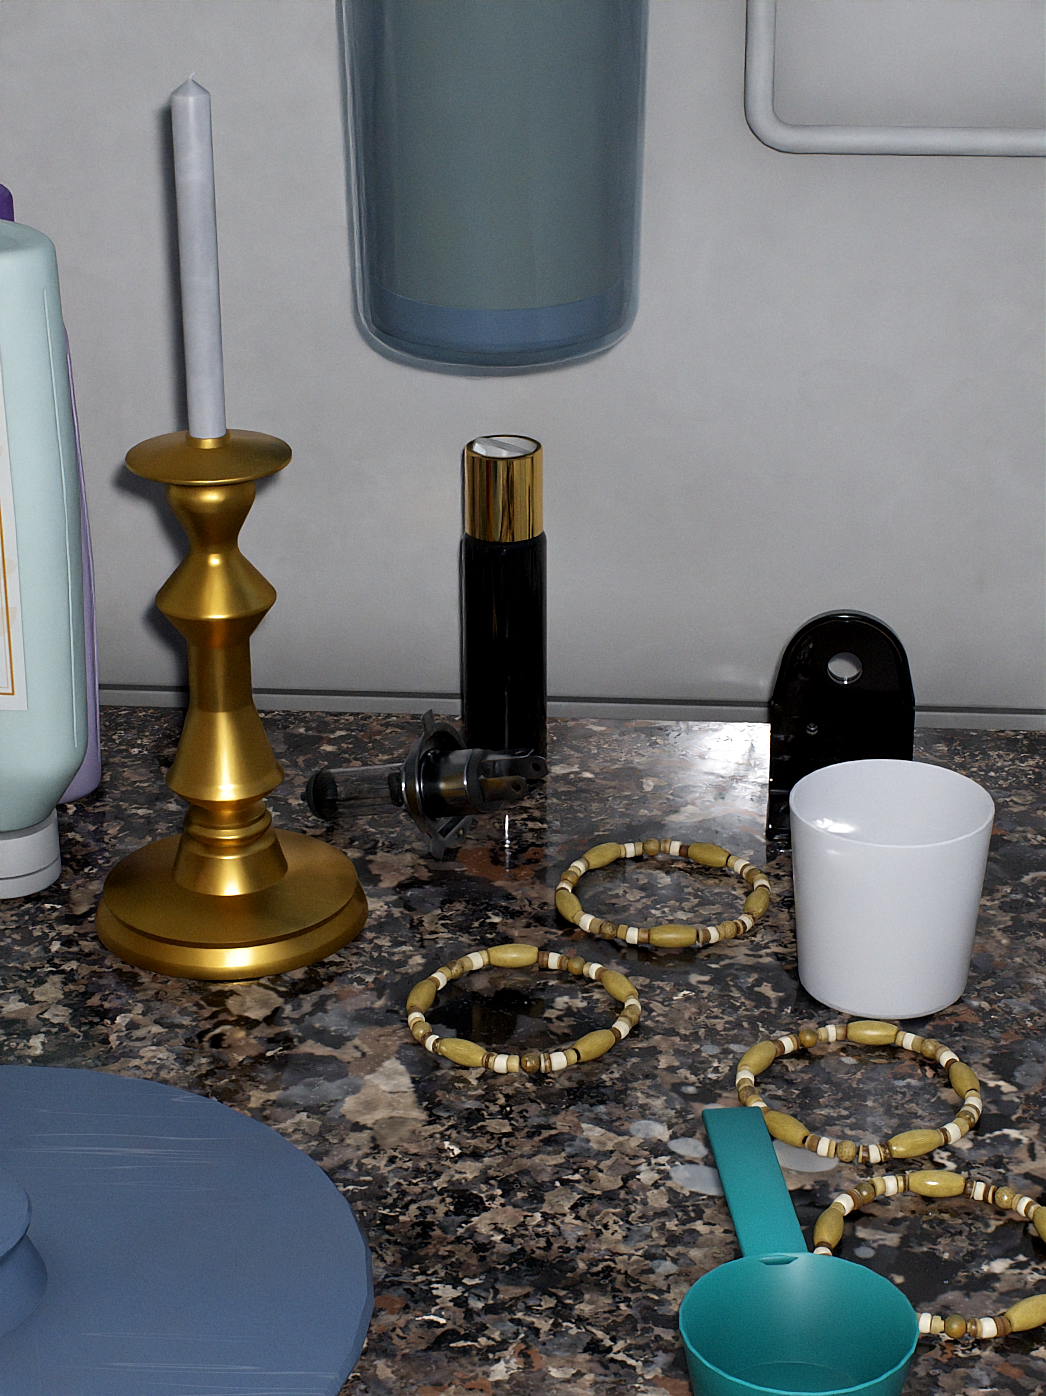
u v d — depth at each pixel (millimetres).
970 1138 794
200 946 879
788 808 985
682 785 1009
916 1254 742
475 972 883
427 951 896
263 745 890
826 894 842
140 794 1004
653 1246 746
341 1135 797
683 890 934
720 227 1003
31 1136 785
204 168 817
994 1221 756
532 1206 764
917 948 841
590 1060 834
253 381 1039
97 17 990
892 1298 678
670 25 976
